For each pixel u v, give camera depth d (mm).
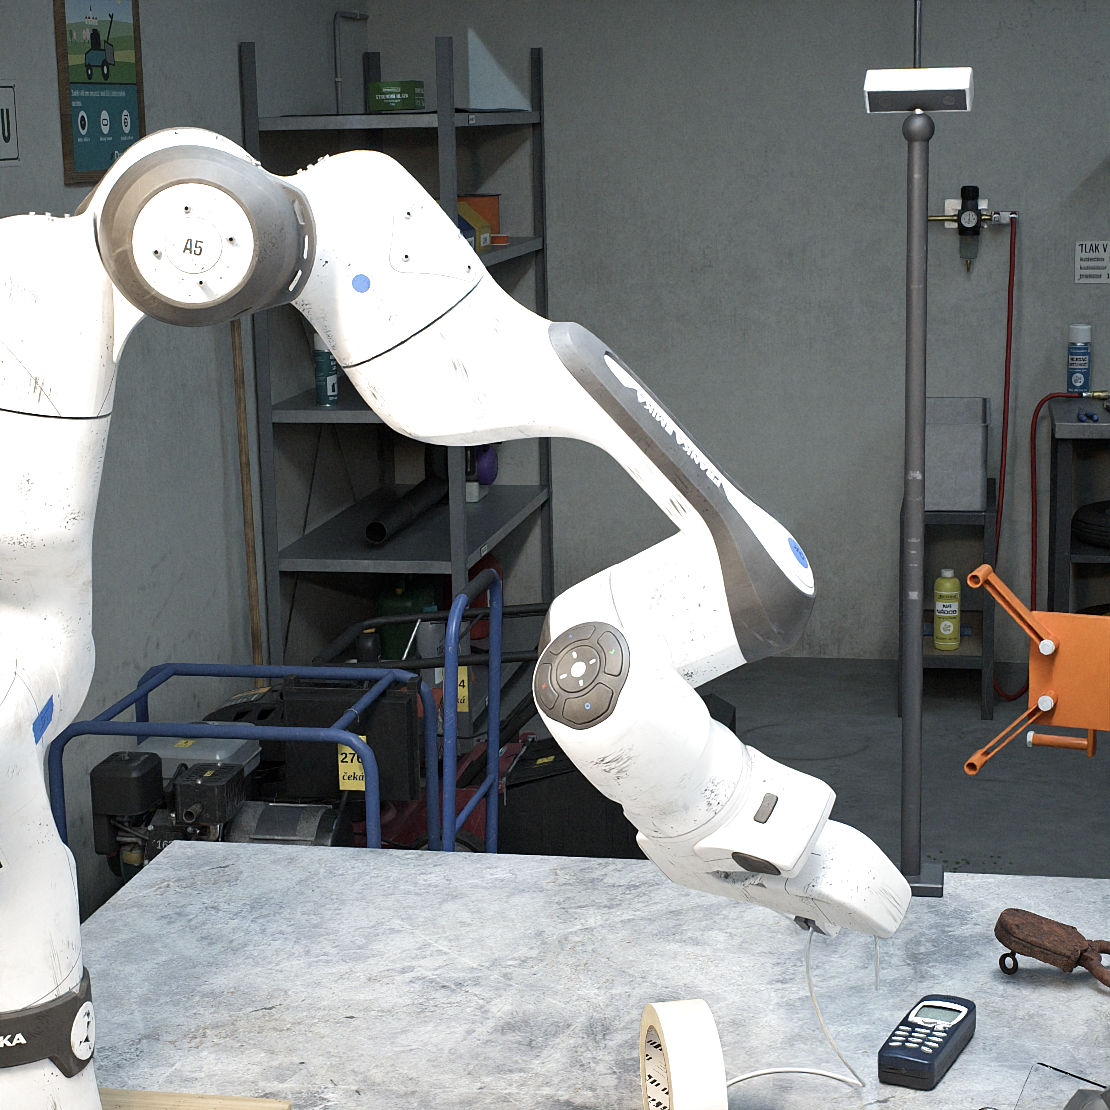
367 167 1345
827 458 6549
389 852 2166
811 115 6363
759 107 6386
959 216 6260
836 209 6402
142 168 1266
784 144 6393
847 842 1441
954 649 6030
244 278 1276
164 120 4949
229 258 1266
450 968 1870
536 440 6700
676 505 1402
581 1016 1765
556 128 6504
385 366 1361
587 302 6589
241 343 5302
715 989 1813
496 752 4165
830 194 6397
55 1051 1415
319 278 1340
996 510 6488
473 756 4787
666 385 6594
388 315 1345
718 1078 1462
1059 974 1829
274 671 4243
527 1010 1779
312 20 6020
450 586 6450
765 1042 1709
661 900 2020
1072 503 6443
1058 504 5881
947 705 6113
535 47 6469
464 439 1388
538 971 1859
